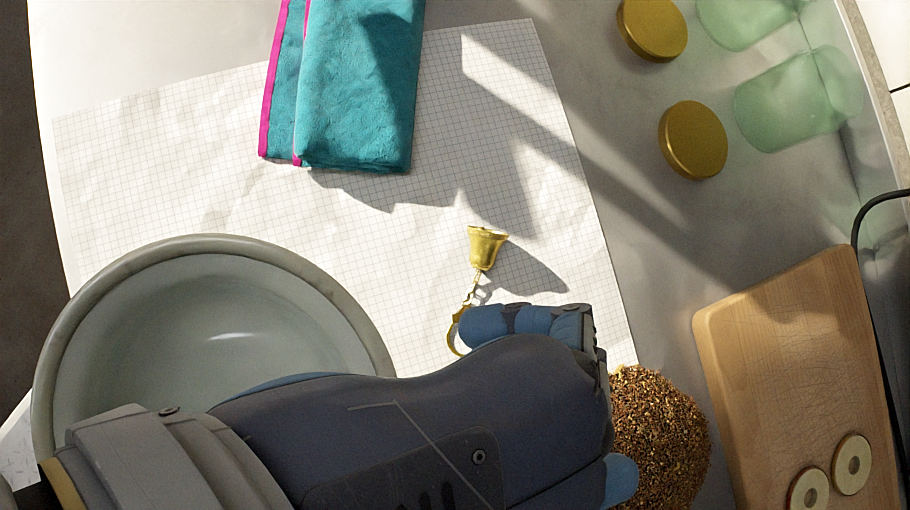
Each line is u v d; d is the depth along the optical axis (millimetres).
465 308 357
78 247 297
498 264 369
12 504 52
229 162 327
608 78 407
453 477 97
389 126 337
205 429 79
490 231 368
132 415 76
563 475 115
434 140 364
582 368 122
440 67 369
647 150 411
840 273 438
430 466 95
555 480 113
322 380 102
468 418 103
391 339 346
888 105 450
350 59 334
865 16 437
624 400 372
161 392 258
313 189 340
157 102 316
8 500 51
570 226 386
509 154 378
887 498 443
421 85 365
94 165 303
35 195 1027
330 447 90
